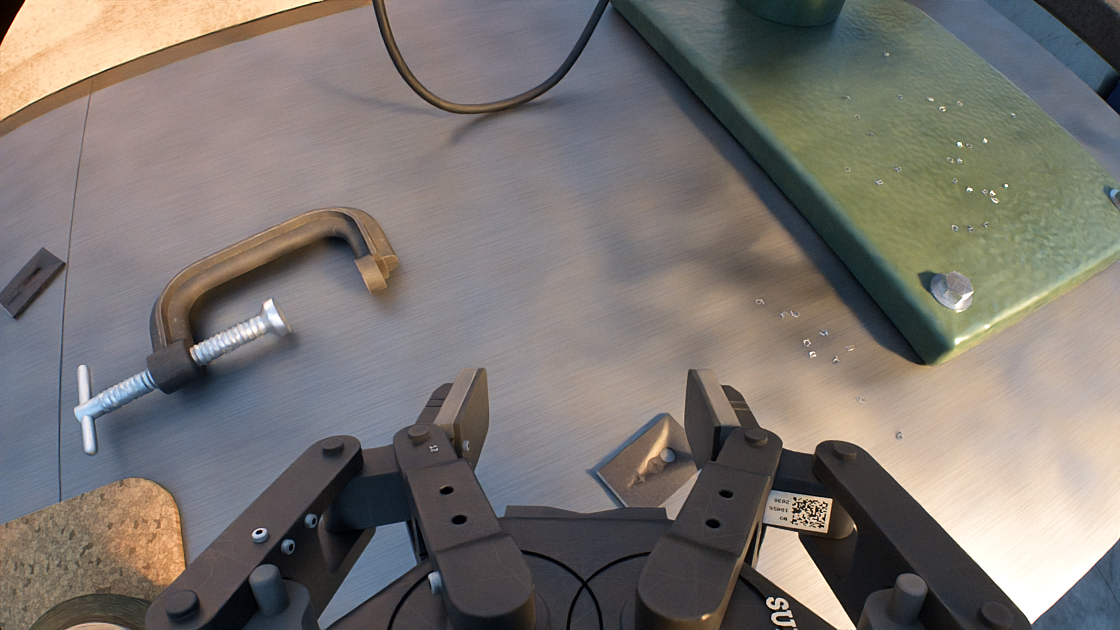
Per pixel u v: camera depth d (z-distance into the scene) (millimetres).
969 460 278
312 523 101
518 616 72
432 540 87
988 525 260
